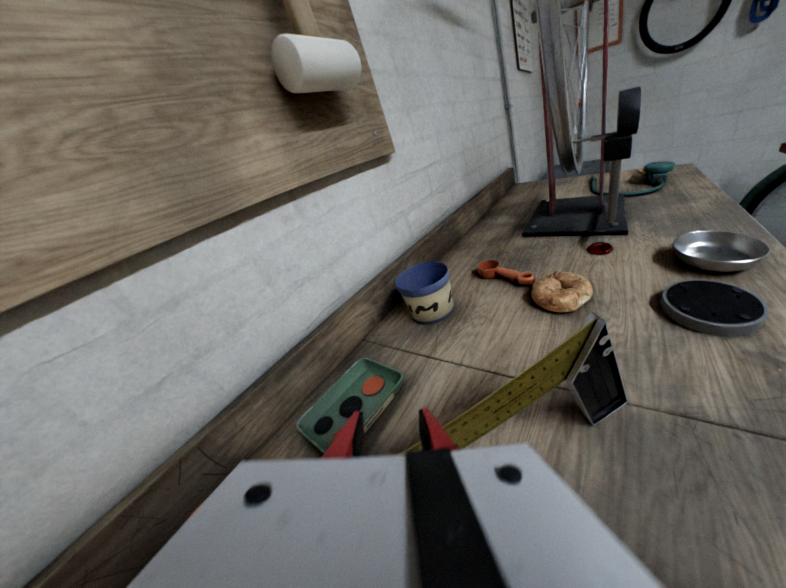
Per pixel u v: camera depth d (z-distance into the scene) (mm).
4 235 152
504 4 917
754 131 1282
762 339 245
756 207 1227
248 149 276
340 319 408
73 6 162
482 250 616
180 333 256
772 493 156
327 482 65
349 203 427
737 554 141
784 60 1092
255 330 322
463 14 669
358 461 74
